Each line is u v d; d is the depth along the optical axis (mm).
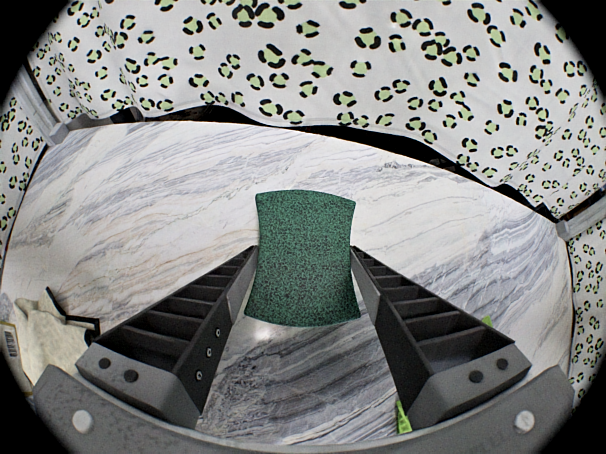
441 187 212
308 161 201
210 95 208
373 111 203
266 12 104
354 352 145
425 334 69
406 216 192
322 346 145
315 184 193
